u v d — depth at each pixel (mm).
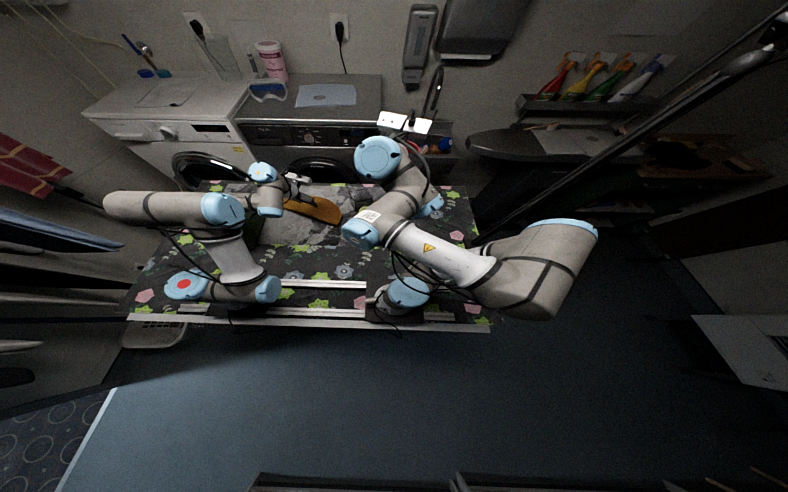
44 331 938
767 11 732
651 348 1352
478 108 1098
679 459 1079
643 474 1050
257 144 813
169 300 614
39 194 678
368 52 879
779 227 1147
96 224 1101
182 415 1164
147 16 791
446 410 1180
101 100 789
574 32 800
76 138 1011
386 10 757
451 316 570
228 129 787
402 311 509
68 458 1071
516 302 185
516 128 1101
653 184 1201
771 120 1115
